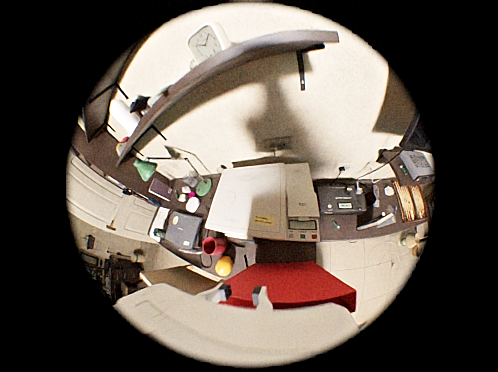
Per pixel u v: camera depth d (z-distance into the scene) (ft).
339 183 2.019
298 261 1.125
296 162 1.882
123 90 0.672
